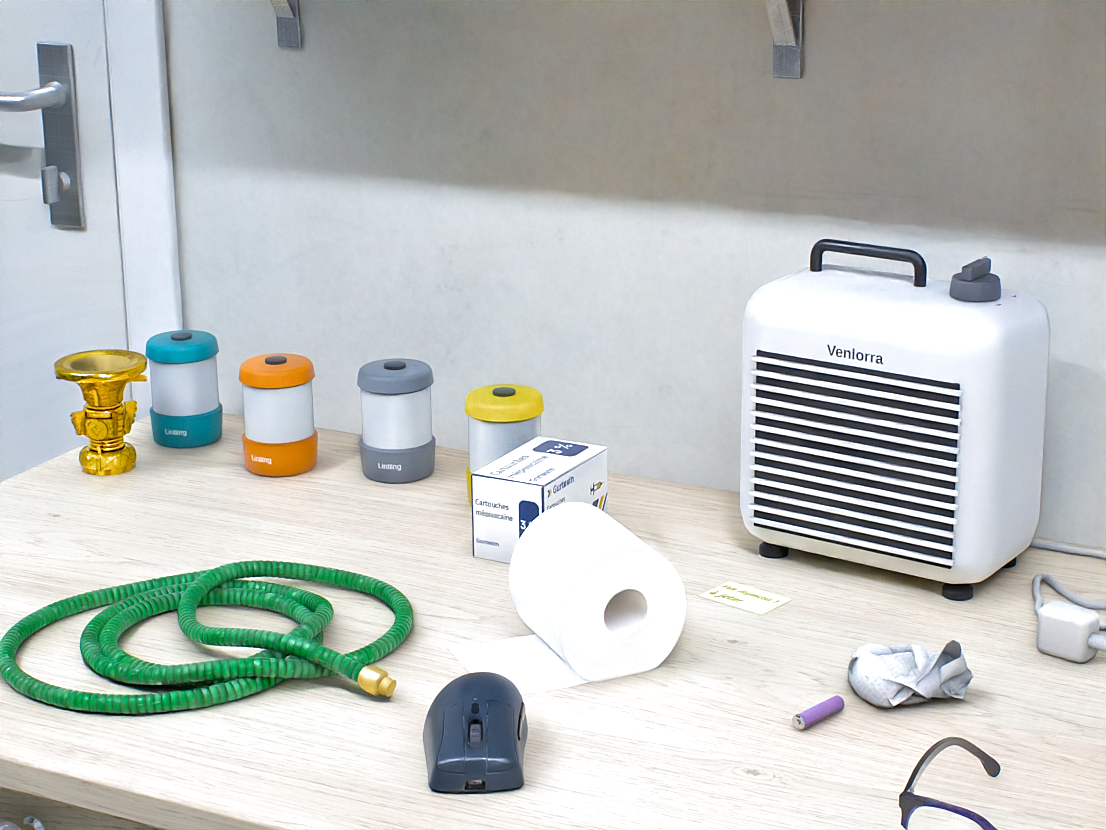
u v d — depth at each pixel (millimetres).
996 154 1708
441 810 1341
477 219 1939
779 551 1737
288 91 1994
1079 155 1679
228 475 1947
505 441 1820
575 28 1844
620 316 1901
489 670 1537
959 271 1748
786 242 1810
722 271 1844
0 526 1828
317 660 1503
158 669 1500
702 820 1325
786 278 1700
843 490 1666
